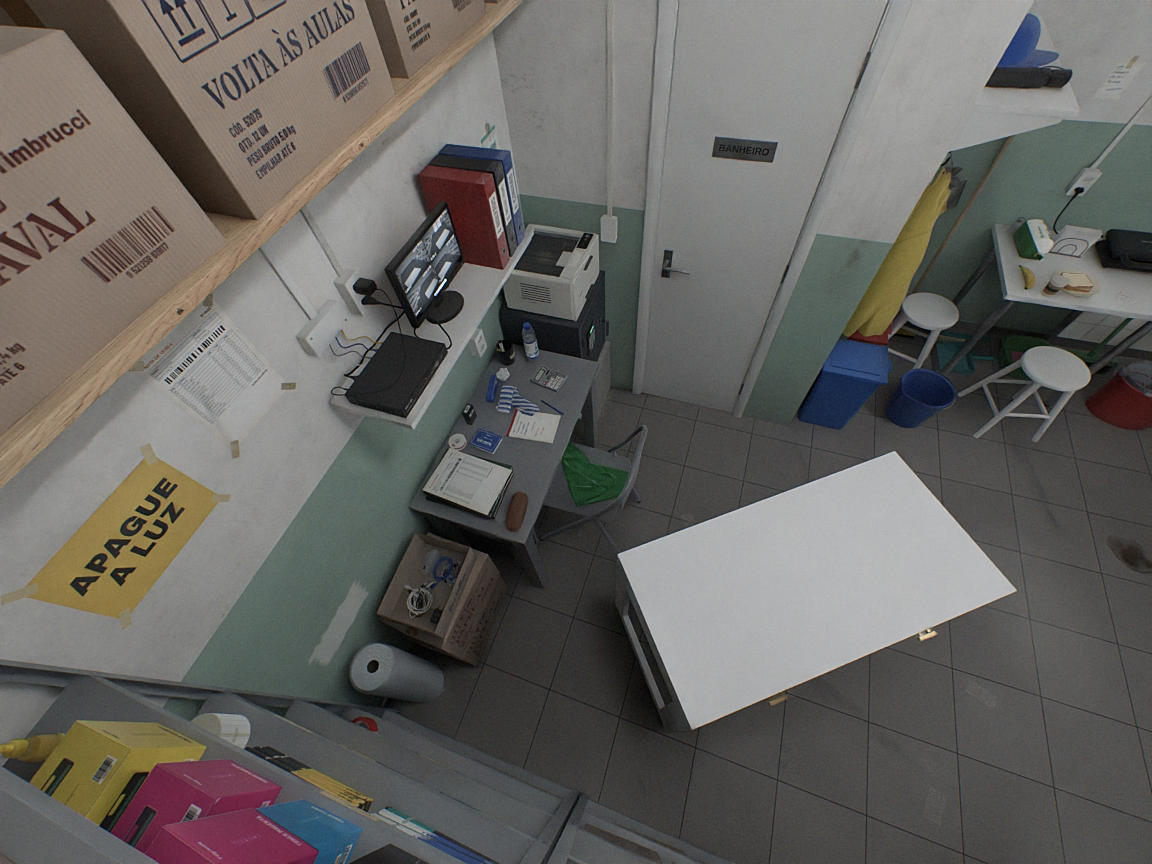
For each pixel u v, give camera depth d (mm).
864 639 1520
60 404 528
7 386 503
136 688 1001
